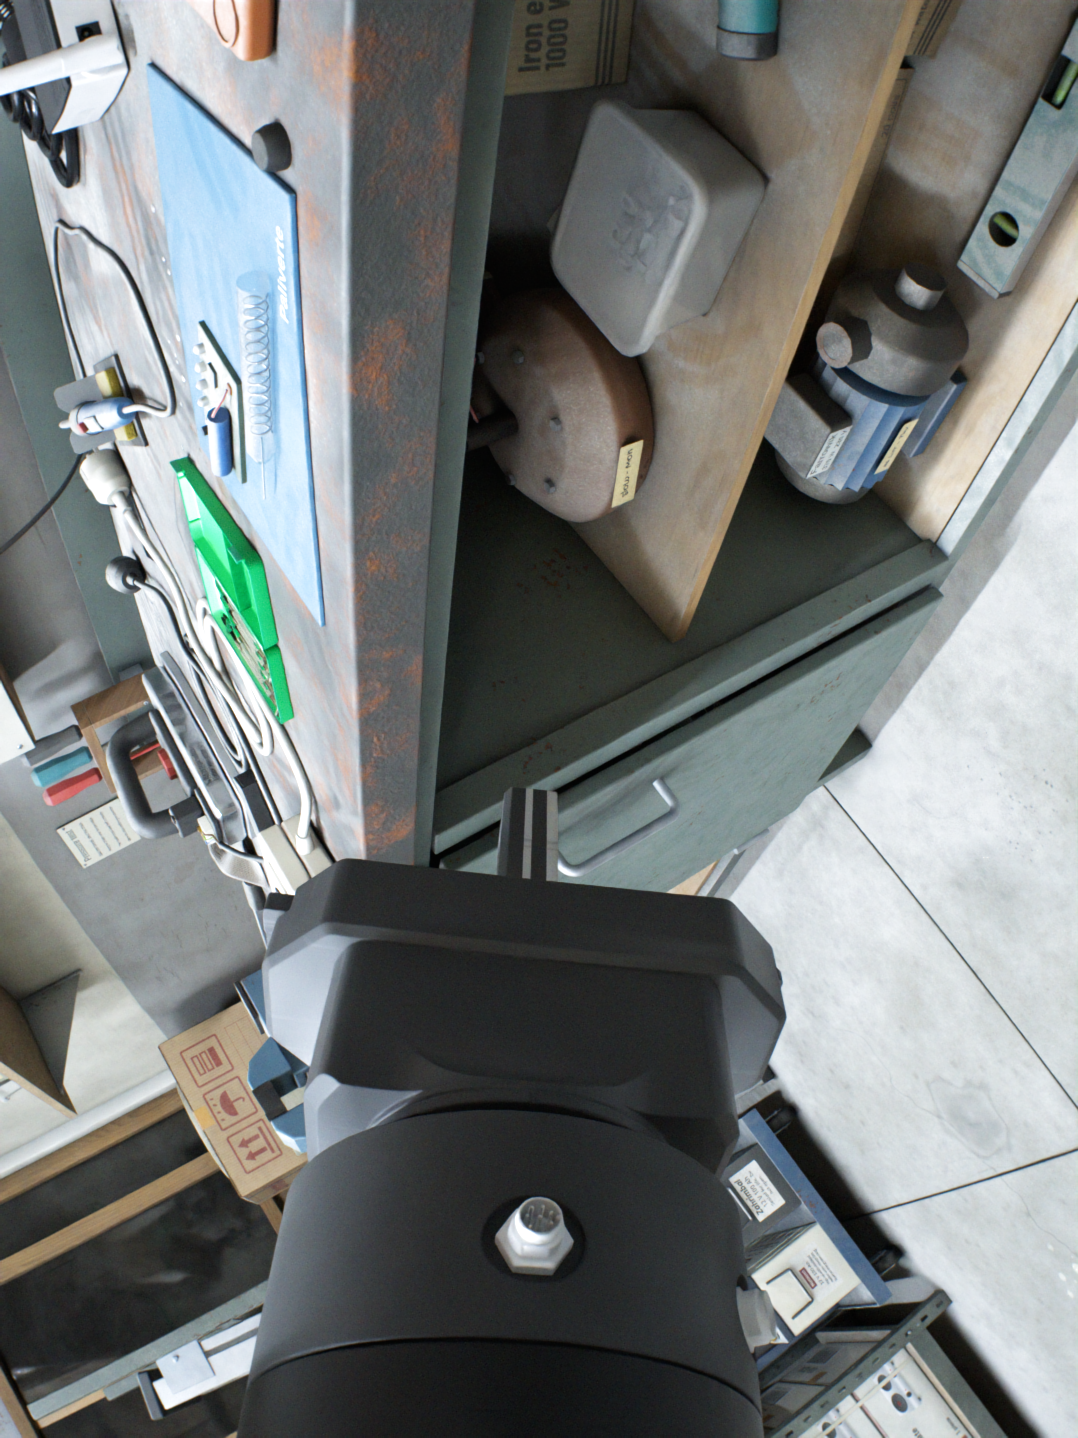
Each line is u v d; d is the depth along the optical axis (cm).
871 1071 191.2
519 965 21.6
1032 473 105.6
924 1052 172.8
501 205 81.3
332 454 36.8
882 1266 208.0
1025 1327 178.1
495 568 93.0
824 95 49.9
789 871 186.8
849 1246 206.4
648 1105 18.8
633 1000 21.1
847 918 176.8
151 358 56.6
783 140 54.1
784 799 132.7
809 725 109.9
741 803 119.6
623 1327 13.3
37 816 144.3
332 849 72.9
